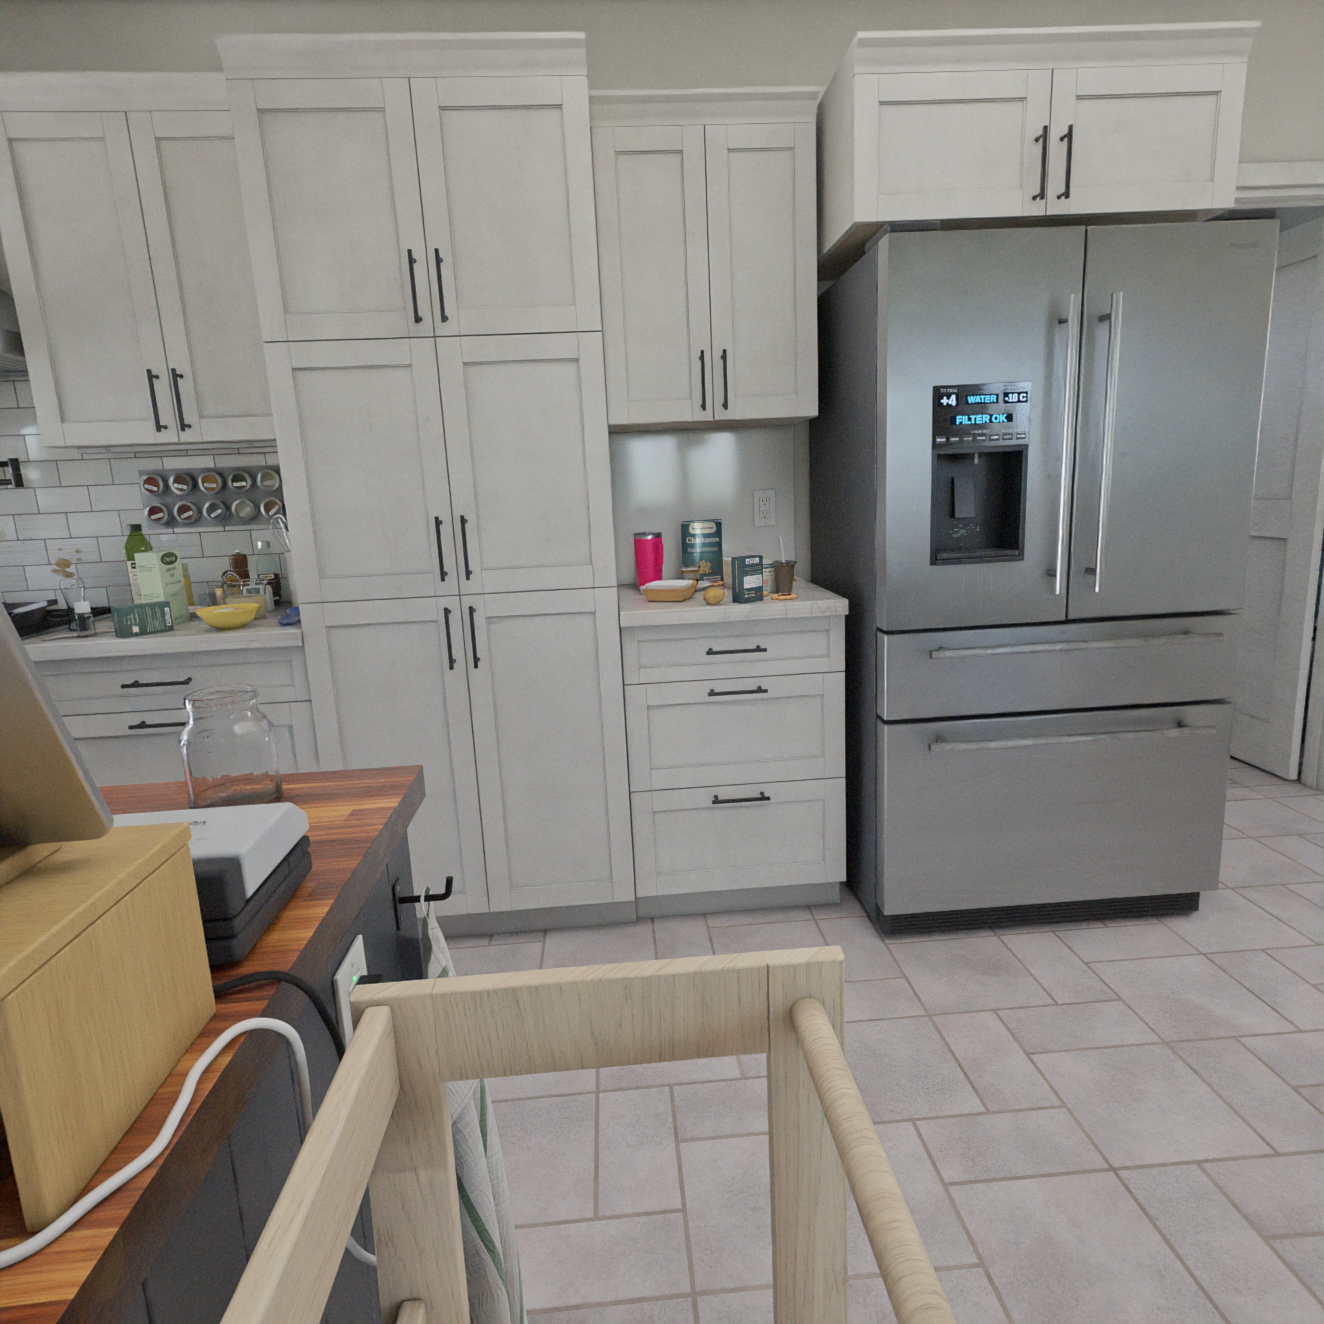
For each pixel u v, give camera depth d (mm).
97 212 2157
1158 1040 1826
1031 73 2003
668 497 2715
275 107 1887
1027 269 1909
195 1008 500
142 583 2216
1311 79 2621
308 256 1956
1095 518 2031
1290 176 2655
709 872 2337
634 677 2215
